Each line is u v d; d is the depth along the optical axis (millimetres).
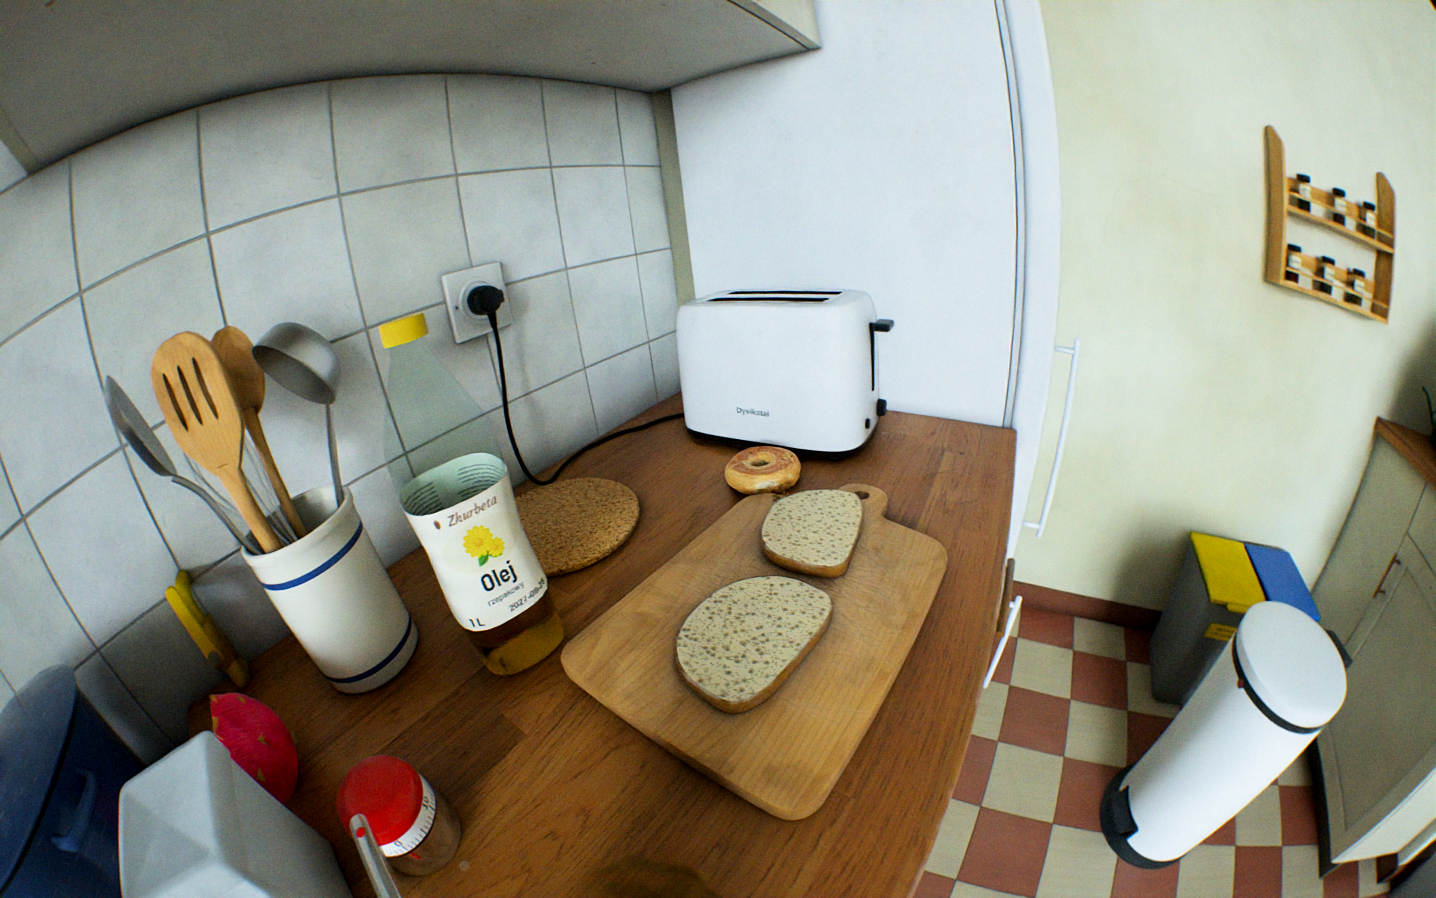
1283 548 733
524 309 592
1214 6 336
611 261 702
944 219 553
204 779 105
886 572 375
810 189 637
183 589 245
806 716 267
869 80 511
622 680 308
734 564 411
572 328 667
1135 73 598
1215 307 723
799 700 279
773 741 254
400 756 260
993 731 1014
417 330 250
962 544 416
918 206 564
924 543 400
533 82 502
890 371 697
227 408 193
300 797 208
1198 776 456
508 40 370
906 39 453
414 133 399
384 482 467
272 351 278
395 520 484
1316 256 451
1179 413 885
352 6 196
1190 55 469
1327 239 405
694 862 203
